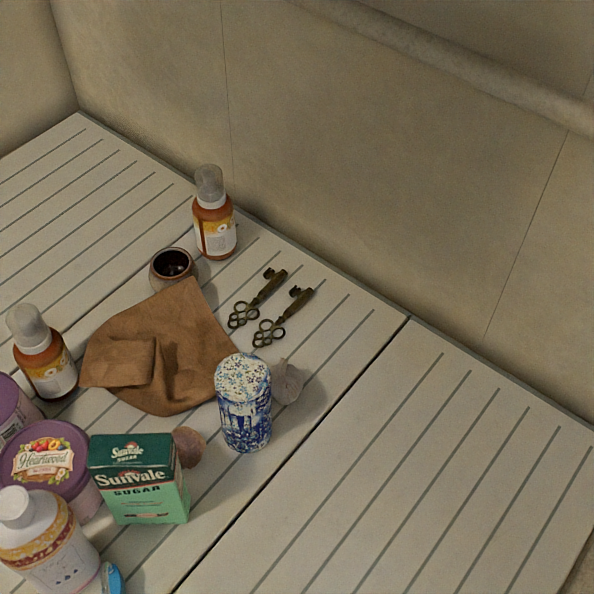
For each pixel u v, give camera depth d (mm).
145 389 958
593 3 621
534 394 994
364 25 717
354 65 851
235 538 863
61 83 1328
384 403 981
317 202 1077
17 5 1171
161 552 851
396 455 934
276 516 880
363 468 921
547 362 964
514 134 763
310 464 924
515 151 776
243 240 1166
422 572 841
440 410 975
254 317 1058
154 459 736
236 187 1201
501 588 831
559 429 960
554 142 737
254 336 1043
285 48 910
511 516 885
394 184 938
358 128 915
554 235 815
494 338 1006
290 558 849
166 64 1106
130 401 969
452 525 877
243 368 842
